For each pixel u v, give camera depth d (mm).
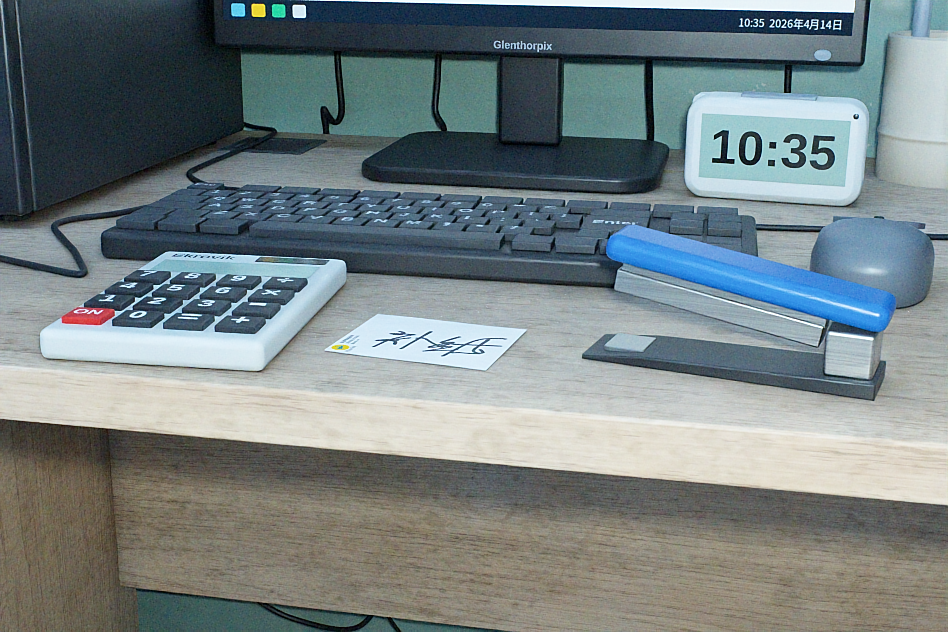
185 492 1241
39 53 792
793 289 524
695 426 496
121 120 901
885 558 1117
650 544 1158
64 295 655
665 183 955
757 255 693
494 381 539
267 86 1224
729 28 947
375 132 1215
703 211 763
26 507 1104
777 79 1128
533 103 1027
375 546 1215
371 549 1217
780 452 492
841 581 1131
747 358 552
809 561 1132
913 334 607
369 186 933
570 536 1172
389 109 1206
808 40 939
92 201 874
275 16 1013
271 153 1061
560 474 1157
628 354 561
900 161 958
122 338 550
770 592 1148
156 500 1250
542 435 509
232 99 1093
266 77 1221
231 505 1234
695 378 545
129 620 1314
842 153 866
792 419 500
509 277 684
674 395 525
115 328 557
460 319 622
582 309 641
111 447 1243
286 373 545
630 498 1149
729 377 542
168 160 1026
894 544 1112
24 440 1093
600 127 1171
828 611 1142
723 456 497
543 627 1204
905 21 1094
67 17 821
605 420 502
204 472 1230
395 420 521
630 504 1151
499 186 929
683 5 949
